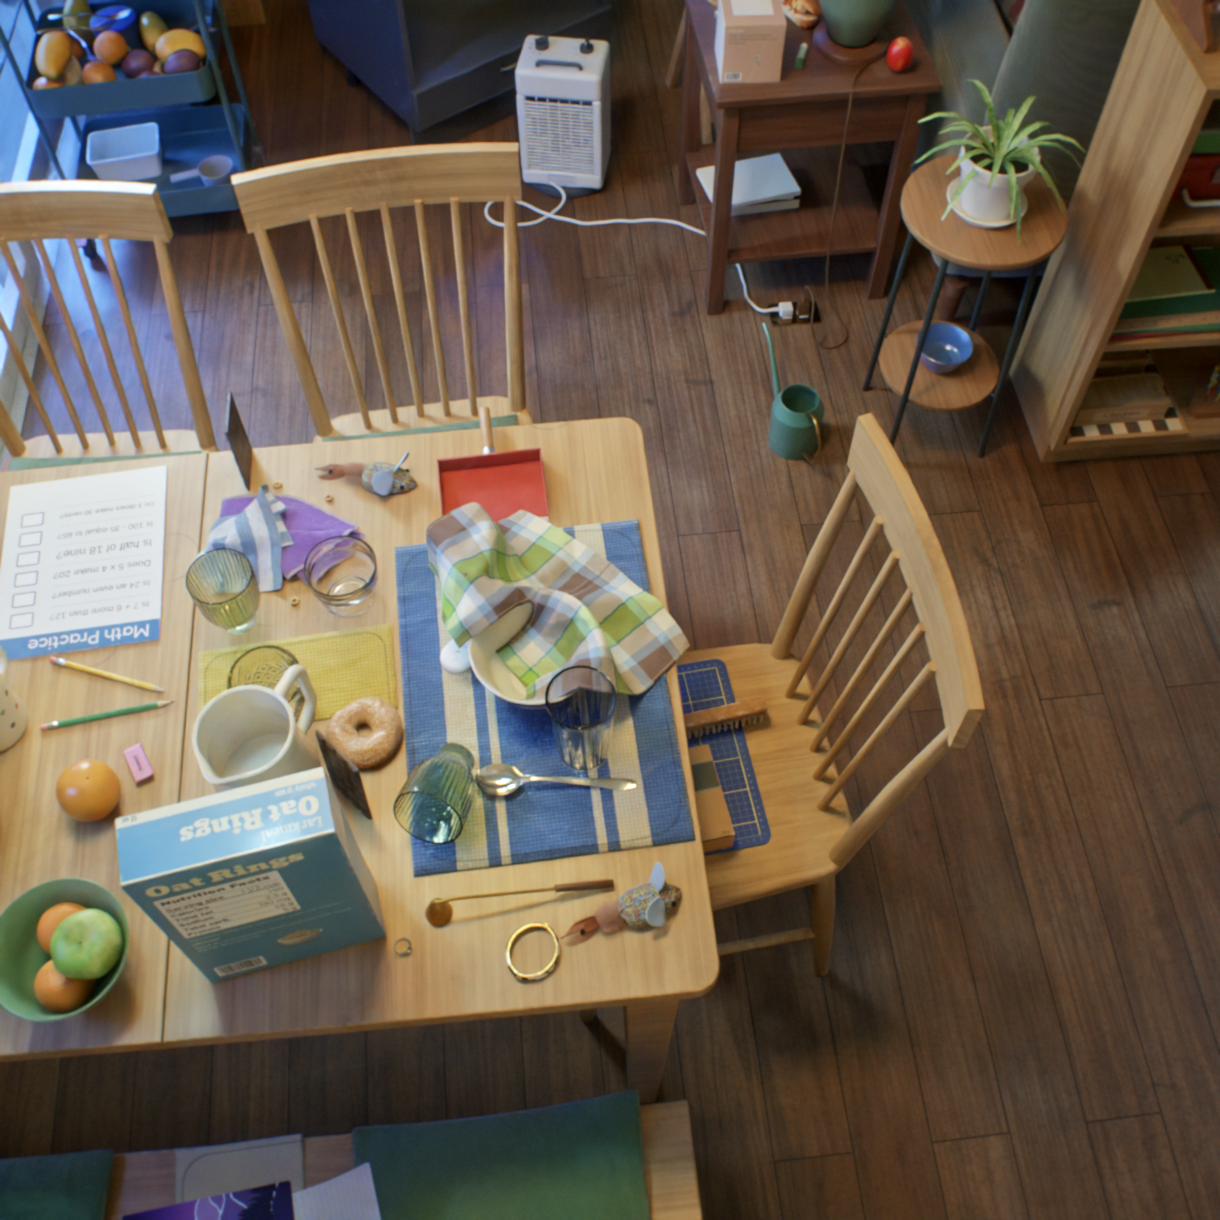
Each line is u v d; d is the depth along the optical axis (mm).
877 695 1601
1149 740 2337
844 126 2511
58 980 1289
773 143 2524
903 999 2093
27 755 1494
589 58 2846
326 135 3244
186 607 1601
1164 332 2367
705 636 2457
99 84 2613
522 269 2979
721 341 2857
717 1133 1985
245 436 1694
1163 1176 1943
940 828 2250
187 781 1477
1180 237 2490
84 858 1427
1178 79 1956
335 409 2758
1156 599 2498
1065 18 2121
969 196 2181
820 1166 1958
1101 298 2313
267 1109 2004
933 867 2212
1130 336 2363
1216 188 2144
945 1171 1952
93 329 2891
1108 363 2643
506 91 3159
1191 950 2131
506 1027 2072
